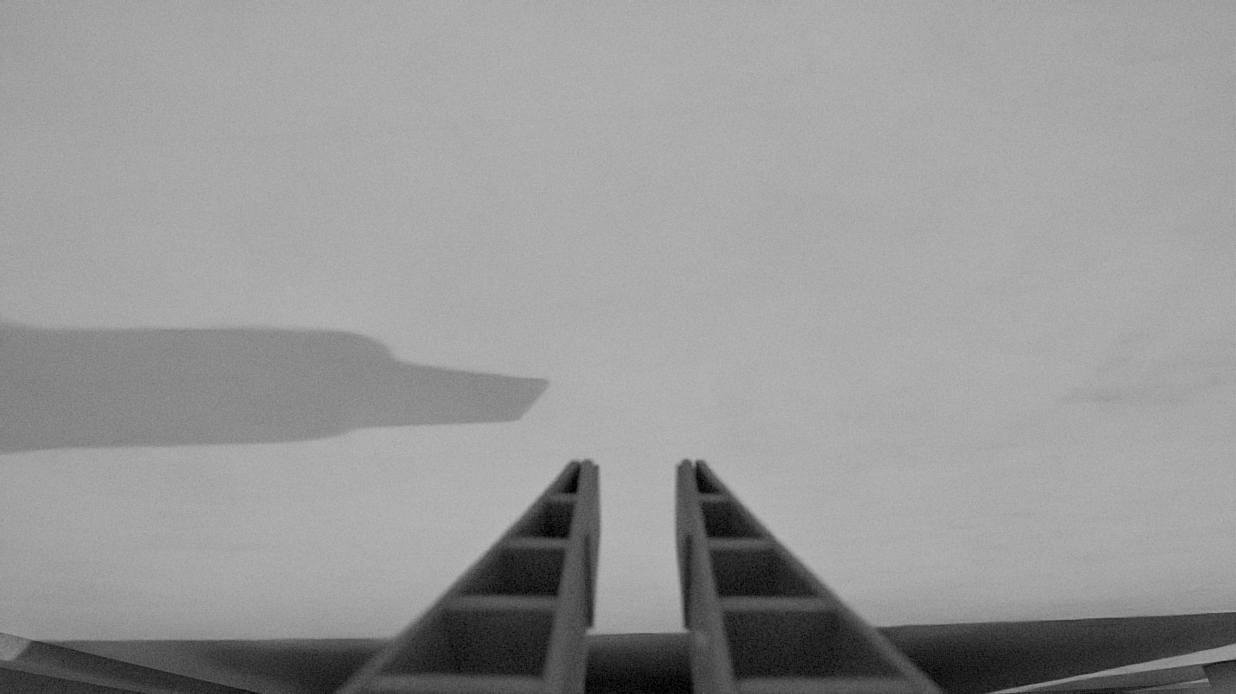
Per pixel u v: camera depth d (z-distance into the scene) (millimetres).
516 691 63
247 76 78
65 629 368
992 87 82
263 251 104
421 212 98
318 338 126
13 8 70
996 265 113
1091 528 251
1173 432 176
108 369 133
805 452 179
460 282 113
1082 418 166
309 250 104
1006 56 79
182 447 165
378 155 89
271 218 98
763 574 88
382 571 272
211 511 206
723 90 82
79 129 83
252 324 121
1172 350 139
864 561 281
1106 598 375
